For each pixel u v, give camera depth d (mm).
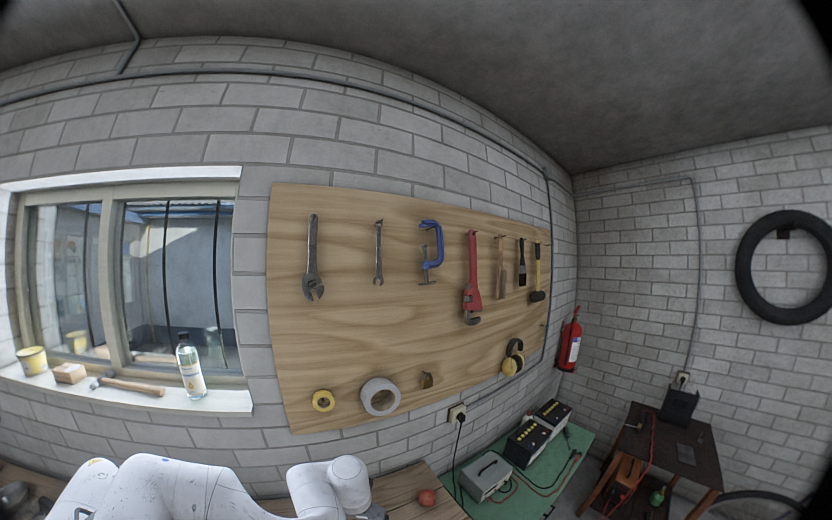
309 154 489
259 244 438
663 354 656
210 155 357
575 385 1244
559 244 1174
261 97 404
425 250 593
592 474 703
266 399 423
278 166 452
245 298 419
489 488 531
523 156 948
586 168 1192
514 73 562
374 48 509
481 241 754
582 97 562
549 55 423
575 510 496
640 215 881
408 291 610
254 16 276
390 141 600
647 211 829
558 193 1203
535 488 518
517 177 925
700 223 488
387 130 594
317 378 482
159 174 310
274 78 413
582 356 1250
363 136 559
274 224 441
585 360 1217
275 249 443
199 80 297
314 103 482
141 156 246
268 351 440
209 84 317
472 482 581
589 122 702
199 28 227
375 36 454
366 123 561
